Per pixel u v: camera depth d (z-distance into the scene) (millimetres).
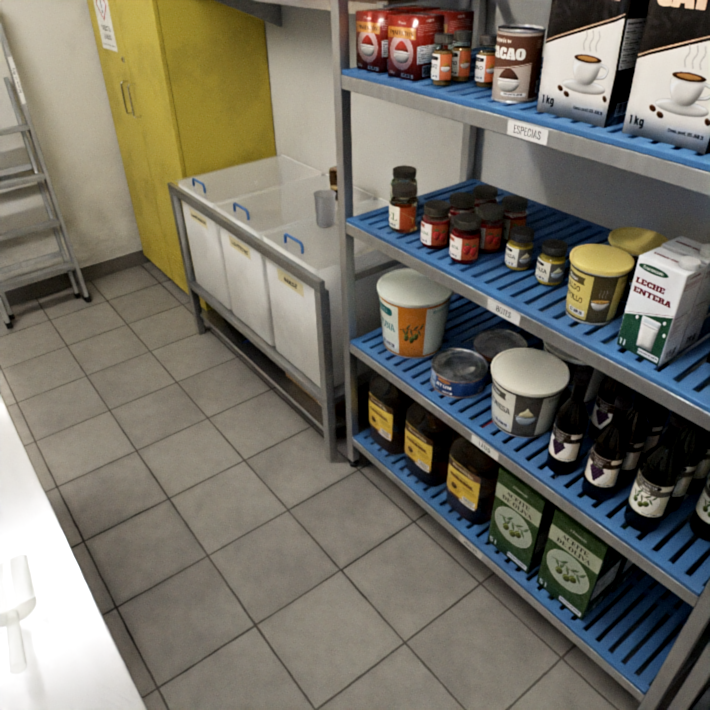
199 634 1717
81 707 732
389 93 1354
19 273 3199
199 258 2645
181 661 1652
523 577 1667
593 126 1040
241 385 2642
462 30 1280
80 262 3375
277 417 2469
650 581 1644
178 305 3201
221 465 2257
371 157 2309
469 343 1882
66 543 934
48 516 978
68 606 846
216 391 2612
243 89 2615
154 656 1664
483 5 1632
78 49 2893
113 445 2352
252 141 2753
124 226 3438
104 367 2767
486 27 1685
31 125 2797
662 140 952
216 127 2619
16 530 955
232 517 2059
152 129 2707
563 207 1708
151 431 2413
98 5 2691
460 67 1293
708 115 883
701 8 833
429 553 1928
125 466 2259
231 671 1629
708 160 883
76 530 2021
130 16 2447
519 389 1450
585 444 1515
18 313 3171
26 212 3085
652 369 1101
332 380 2057
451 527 1832
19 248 3142
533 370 1509
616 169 1536
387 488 2152
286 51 2492
